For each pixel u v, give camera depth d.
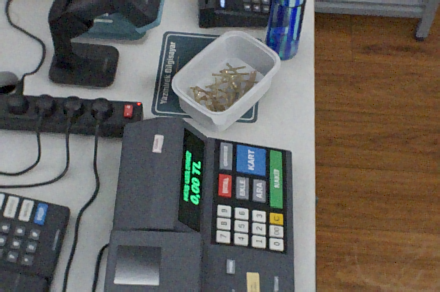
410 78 2.442
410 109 2.379
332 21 2.558
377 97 2.400
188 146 1.287
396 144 2.311
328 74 2.442
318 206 2.195
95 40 1.530
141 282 1.143
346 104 2.383
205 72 1.479
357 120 2.353
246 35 1.457
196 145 1.306
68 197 1.345
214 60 1.479
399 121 2.354
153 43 1.530
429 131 2.338
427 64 2.473
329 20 2.560
